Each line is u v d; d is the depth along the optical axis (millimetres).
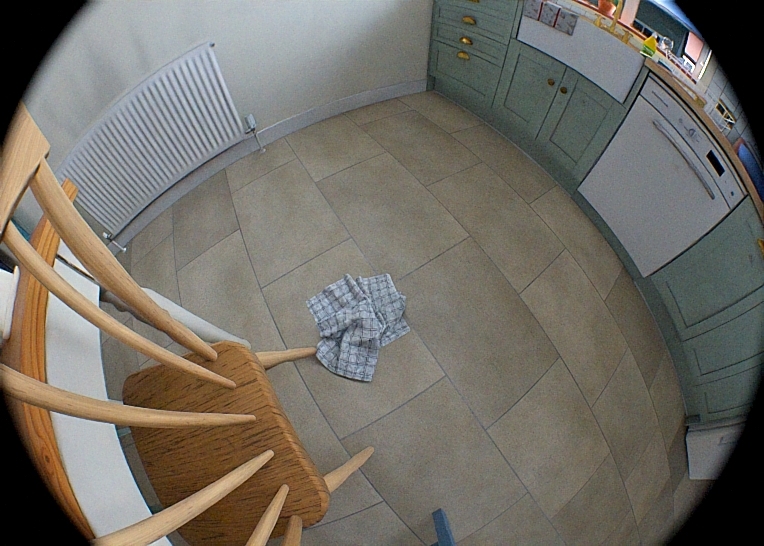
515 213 994
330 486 338
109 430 113
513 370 721
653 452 416
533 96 856
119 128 521
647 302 765
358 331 739
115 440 113
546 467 547
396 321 776
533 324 785
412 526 497
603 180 768
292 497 239
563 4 517
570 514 413
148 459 224
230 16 513
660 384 578
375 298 828
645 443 463
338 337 767
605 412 597
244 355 333
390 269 887
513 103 989
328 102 1242
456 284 859
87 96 283
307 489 247
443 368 739
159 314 196
